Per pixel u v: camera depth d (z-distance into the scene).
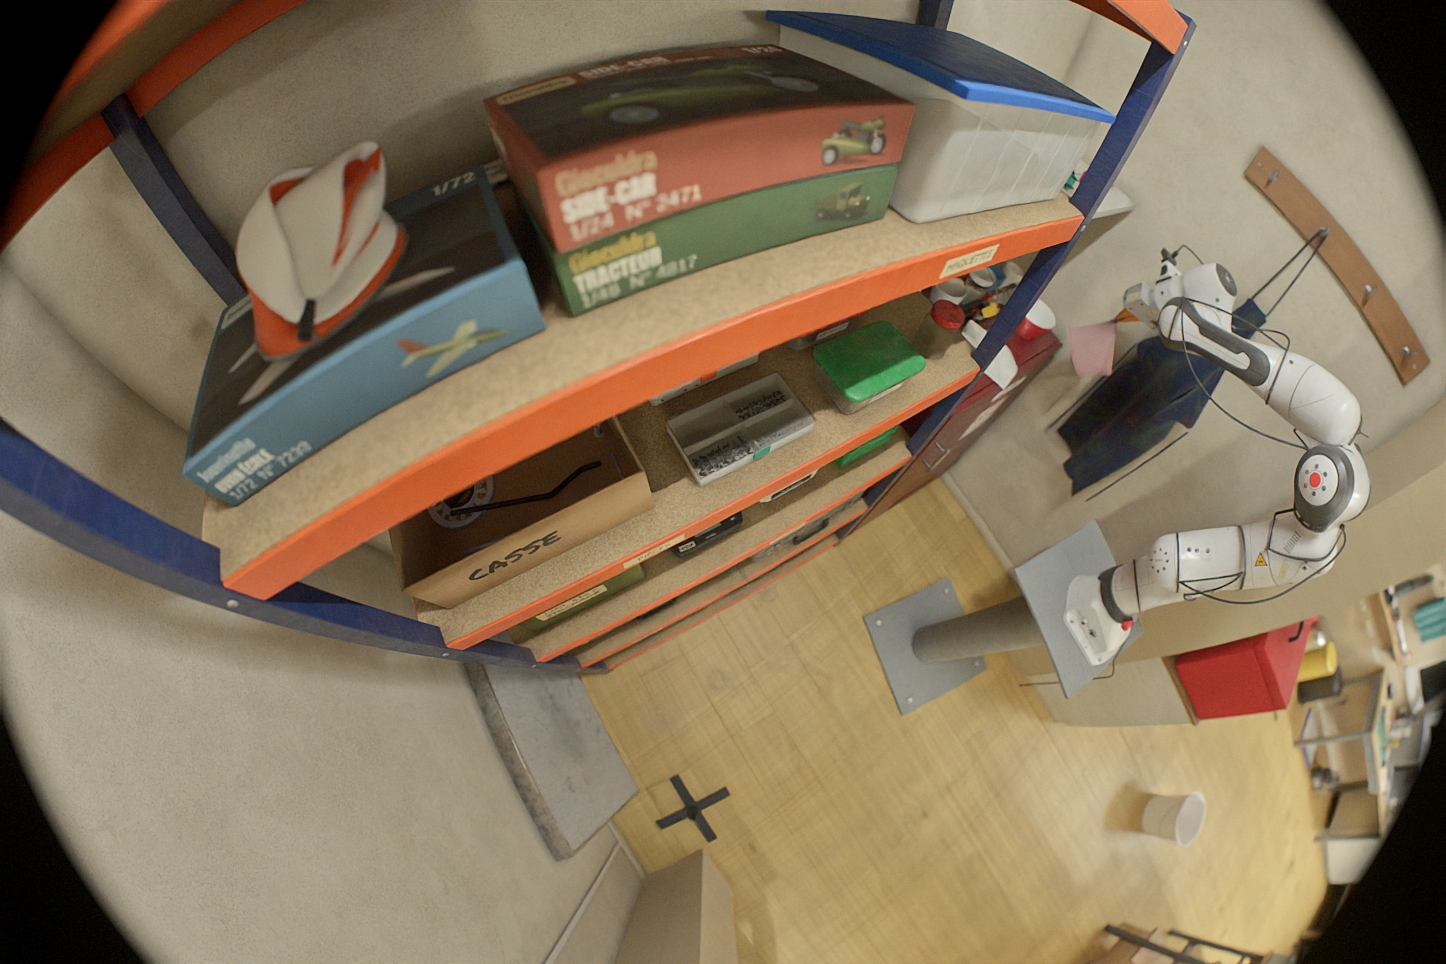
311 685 0.482
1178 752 1.316
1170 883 0.950
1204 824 1.069
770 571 1.708
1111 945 0.857
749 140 0.244
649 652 1.647
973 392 1.014
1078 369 0.926
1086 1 0.255
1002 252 0.419
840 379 0.667
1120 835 1.170
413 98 0.316
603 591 0.879
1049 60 0.614
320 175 0.173
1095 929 0.936
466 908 0.464
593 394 0.291
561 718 1.265
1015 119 0.765
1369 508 0.267
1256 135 0.339
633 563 0.628
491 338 0.274
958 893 1.165
